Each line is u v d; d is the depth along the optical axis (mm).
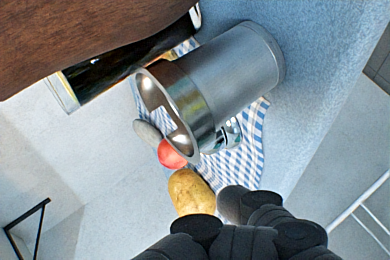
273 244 145
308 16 217
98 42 206
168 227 1146
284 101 296
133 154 1150
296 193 1179
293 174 367
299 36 235
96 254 1114
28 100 710
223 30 311
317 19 212
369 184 1181
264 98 320
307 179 1199
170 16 218
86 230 1150
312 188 1184
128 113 968
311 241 142
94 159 1026
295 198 1172
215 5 297
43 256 1115
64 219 1168
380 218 1127
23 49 179
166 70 237
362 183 1184
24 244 1069
